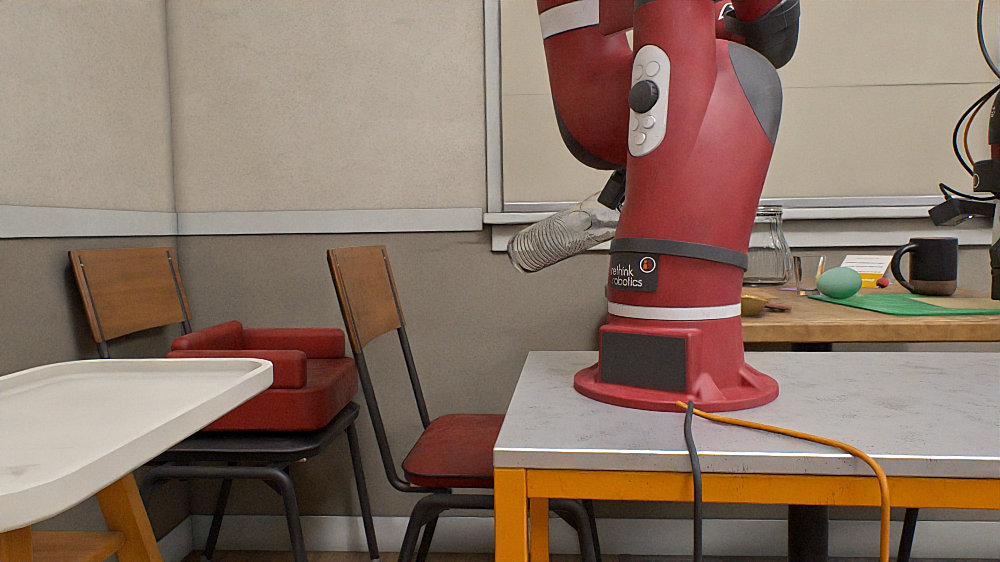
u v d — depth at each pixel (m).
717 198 0.652
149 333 1.744
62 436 0.624
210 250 1.877
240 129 1.848
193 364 0.887
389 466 1.266
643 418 0.610
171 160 1.857
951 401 0.653
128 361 0.889
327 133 1.836
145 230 1.719
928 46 1.701
